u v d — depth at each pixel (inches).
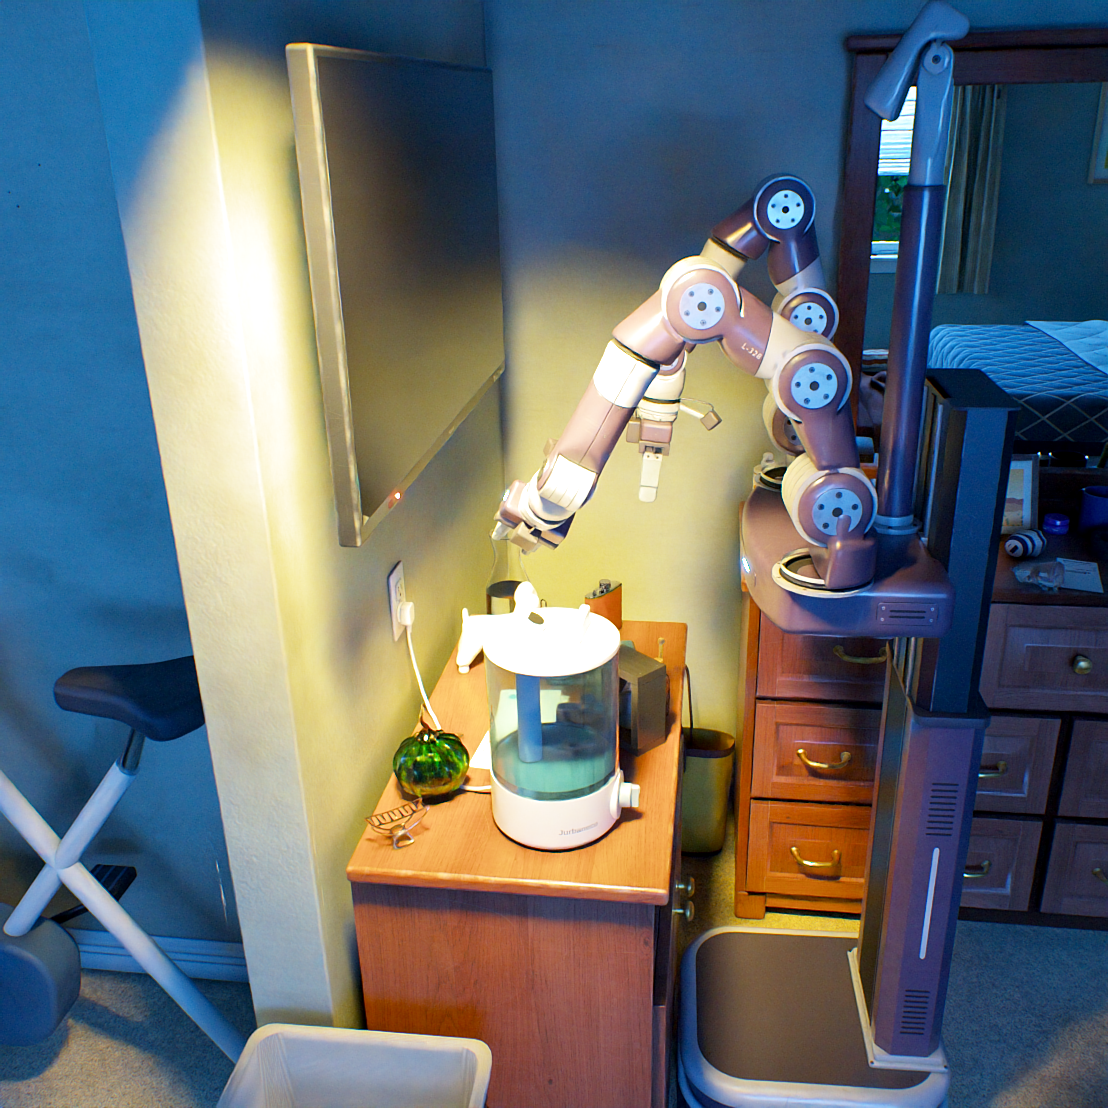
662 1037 61.46
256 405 47.78
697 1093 72.50
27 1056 85.53
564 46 89.79
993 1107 79.36
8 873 92.03
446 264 63.53
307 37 52.19
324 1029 58.87
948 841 64.18
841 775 90.38
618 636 57.43
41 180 68.81
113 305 71.34
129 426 74.53
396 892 58.85
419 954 60.32
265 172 47.91
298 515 53.06
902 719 64.75
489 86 73.49
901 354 57.53
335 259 45.24
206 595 51.25
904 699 64.30
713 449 101.15
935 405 58.83
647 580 107.14
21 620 81.92
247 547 49.96
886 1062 70.90
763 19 87.05
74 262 70.58
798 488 52.37
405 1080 59.15
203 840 87.71
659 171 92.50
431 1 73.74
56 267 70.88
